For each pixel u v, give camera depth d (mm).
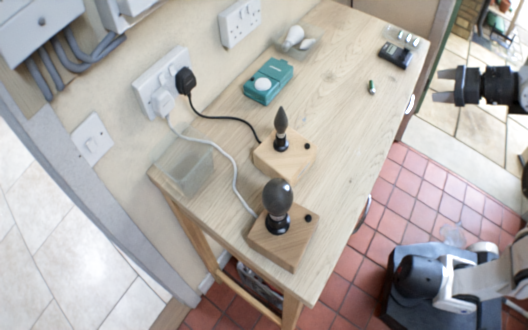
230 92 829
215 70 767
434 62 1632
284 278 544
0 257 1390
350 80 850
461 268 1035
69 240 1483
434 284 1002
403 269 1075
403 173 1697
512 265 824
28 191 1671
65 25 309
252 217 616
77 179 495
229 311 1300
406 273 1050
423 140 1838
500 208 1530
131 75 534
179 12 570
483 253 1191
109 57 471
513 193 1582
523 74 487
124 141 588
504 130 1889
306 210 566
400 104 795
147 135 645
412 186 1645
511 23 2461
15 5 239
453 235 1460
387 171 1710
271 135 671
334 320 1266
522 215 1477
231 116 767
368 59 911
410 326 1074
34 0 258
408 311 1110
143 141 641
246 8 706
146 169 687
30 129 370
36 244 1457
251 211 606
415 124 1917
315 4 1118
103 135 517
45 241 1472
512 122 1940
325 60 905
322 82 845
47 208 1599
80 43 394
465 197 1588
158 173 681
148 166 690
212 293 1348
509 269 822
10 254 1408
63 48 370
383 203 1592
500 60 2424
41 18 272
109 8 375
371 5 1374
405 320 1090
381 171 1711
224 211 625
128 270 1401
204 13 635
